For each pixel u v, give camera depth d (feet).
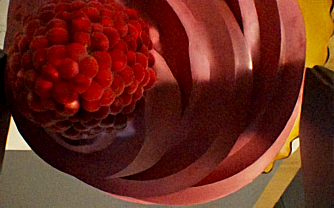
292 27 0.345
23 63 0.259
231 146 0.340
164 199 0.393
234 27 0.328
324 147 0.307
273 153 0.374
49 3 0.287
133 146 0.298
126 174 0.331
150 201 0.395
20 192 1.787
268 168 0.415
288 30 0.344
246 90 0.333
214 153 0.341
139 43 0.278
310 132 0.334
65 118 0.266
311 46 0.376
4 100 0.340
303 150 0.347
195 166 0.345
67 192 1.787
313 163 0.324
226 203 1.847
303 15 0.372
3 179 1.732
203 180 0.373
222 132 0.336
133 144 0.298
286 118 0.351
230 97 0.316
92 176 0.316
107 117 0.275
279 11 0.340
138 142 0.296
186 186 0.351
